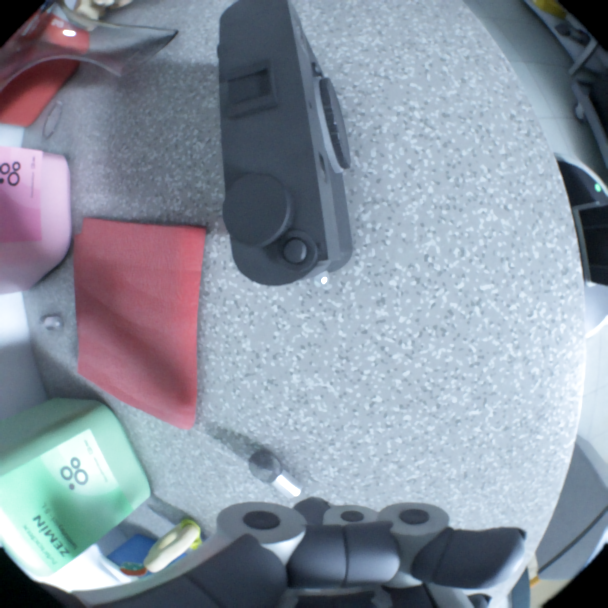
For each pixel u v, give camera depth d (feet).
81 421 0.683
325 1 0.466
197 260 0.612
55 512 0.429
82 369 0.773
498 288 0.476
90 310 0.742
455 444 0.533
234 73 0.286
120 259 0.677
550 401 0.458
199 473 0.751
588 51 1.086
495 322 0.485
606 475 1.532
